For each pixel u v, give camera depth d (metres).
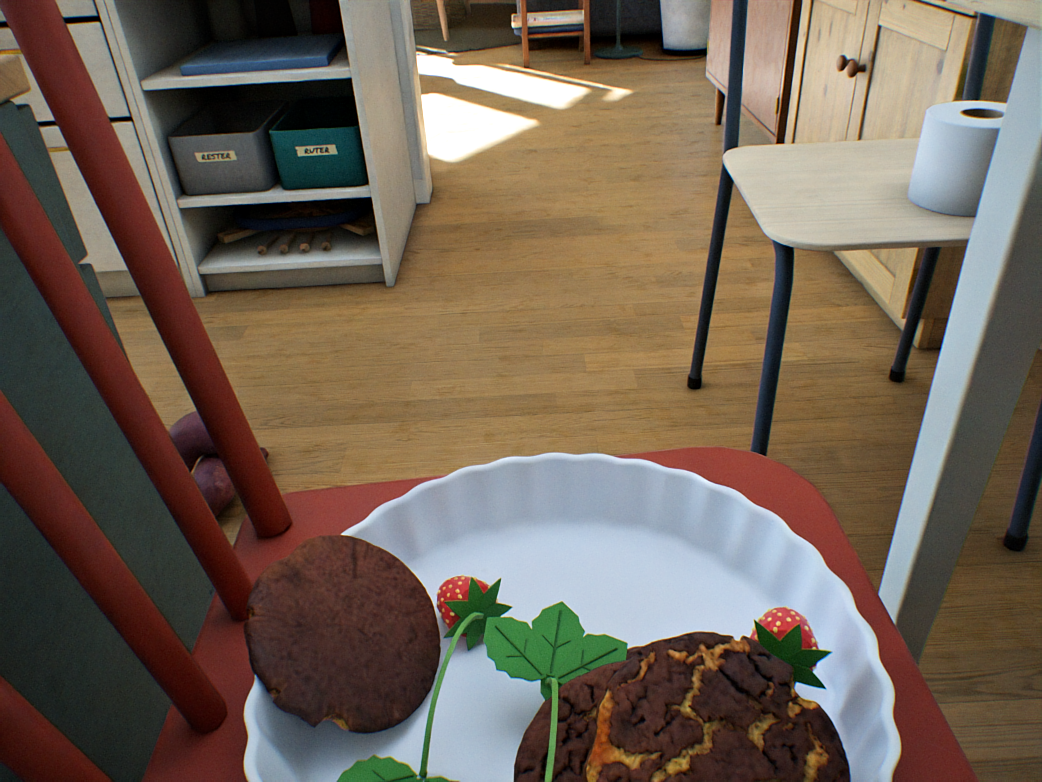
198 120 1.825
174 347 0.428
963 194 0.852
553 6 4.051
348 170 1.706
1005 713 0.850
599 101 3.203
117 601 0.329
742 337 1.552
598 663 0.352
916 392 1.363
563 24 3.765
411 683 0.374
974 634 0.937
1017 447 1.224
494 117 3.078
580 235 2.032
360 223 1.878
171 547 0.618
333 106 1.916
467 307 1.724
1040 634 0.933
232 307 1.786
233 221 2.041
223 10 1.859
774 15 2.009
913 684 0.381
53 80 0.364
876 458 1.220
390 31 1.985
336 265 1.806
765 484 0.508
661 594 0.427
